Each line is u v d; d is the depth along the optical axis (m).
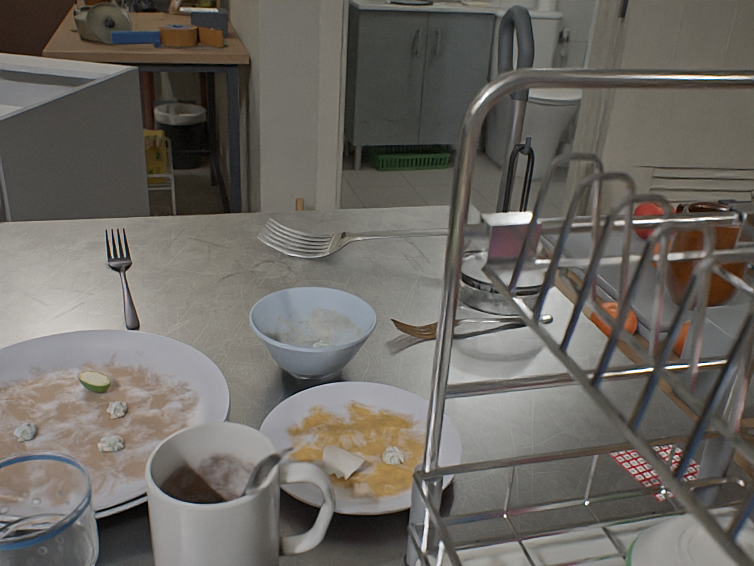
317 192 2.218
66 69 1.745
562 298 0.895
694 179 2.443
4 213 1.408
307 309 0.759
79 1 2.924
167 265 0.909
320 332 0.759
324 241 0.994
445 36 3.583
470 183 0.391
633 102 2.273
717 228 0.873
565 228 0.336
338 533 0.540
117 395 0.648
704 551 0.443
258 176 2.217
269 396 0.683
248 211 2.578
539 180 3.852
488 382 0.460
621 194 2.408
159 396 0.651
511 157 1.305
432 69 3.639
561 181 3.860
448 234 0.406
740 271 0.896
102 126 1.691
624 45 2.192
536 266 0.413
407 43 3.551
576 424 0.673
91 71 1.742
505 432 0.657
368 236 0.959
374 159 3.986
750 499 0.228
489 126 4.126
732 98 2.306
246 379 0.705
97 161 1.690
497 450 0.634
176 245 0.962
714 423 0.307
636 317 0.911
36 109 1.443
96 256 0.919
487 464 0.473
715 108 2.314
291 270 0.918
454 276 0.414
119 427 0.610
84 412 0.625
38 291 0.832
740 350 0.238
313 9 1.995
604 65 2.291
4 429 0.599
